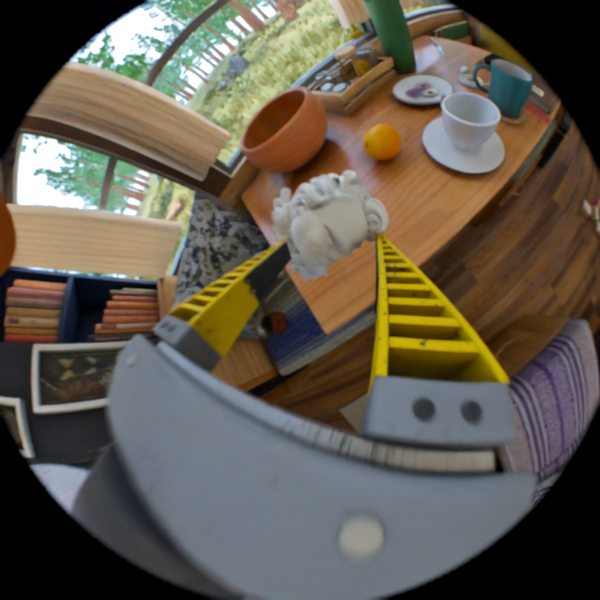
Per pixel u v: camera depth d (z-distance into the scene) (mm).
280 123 330
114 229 294
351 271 272
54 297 217
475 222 579
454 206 180
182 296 426
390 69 193
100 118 112
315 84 281
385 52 160
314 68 261
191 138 267
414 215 217
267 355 699
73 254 246
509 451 156
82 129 99
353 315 265
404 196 225
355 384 917
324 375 1041
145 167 277
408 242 222
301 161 296
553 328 205
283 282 646
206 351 70
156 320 478
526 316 379
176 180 354
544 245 351
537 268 386
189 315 85
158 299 513
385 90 230
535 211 368
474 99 89
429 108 182
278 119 320
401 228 228
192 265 420
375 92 241
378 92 240
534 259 397
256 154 272
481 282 582
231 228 481
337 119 303
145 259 440
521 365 261
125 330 372
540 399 146
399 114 219
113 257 352
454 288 665
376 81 218
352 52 154
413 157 213
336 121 304
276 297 661
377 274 63
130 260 398
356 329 492
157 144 232
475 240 603
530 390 180
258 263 105
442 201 191
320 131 249
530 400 169
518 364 276
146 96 142
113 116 128
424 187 206
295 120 213
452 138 145
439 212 194
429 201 202
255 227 574
